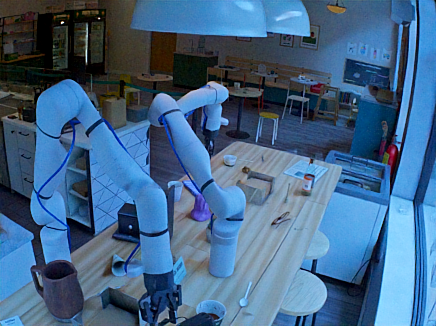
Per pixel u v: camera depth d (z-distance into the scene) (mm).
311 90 7947
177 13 1196
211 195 1189
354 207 2534
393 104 4470
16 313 991
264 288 1248
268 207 1793
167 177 4493
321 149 5854
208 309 1110
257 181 1938
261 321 1097
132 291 1186
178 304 919
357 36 7416
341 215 2601
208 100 1494
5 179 3653
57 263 1027
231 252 1257
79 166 3062
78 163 3056
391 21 6886
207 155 1250
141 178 868
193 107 1450
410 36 3652
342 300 2637
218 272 1284
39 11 8452
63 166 923
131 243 1440
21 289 1103
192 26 1201
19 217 3362
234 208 1177
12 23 7533
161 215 827
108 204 3232
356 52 7554
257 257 1416
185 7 1188
